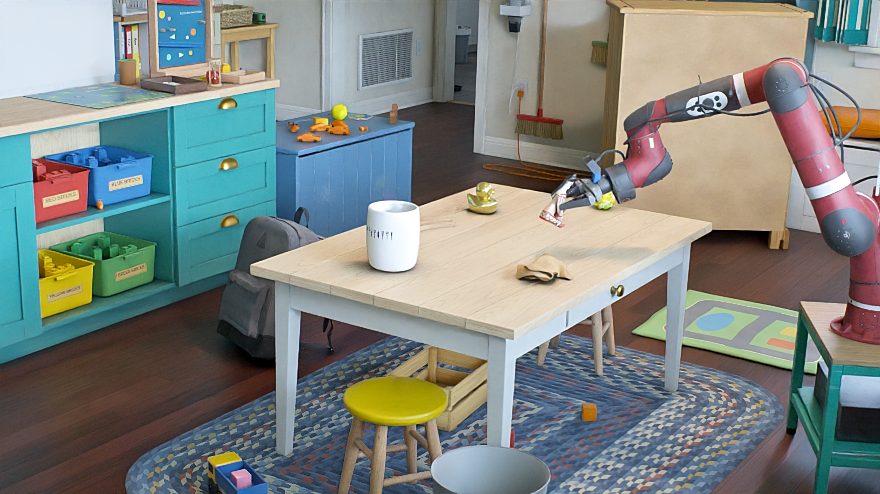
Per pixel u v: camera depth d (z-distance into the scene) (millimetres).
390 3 8389
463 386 3668
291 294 3316
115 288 4429
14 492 3227
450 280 3228
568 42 6890
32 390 3855
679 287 3861
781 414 3829
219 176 4673
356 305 3200
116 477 3322
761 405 3888
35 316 4053
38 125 3903
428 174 6790
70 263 4385
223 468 3195
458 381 3922
